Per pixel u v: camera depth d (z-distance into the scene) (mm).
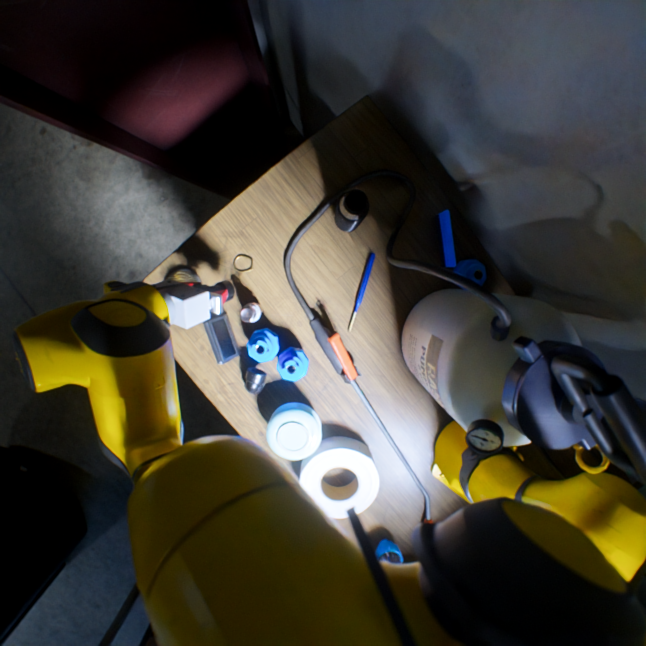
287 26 790
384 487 715
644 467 240
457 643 129
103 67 559
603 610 123
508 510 173
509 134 441
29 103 437
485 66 391
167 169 836
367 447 695
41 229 1504
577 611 122
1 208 1484
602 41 259
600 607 123
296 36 792
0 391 1574
